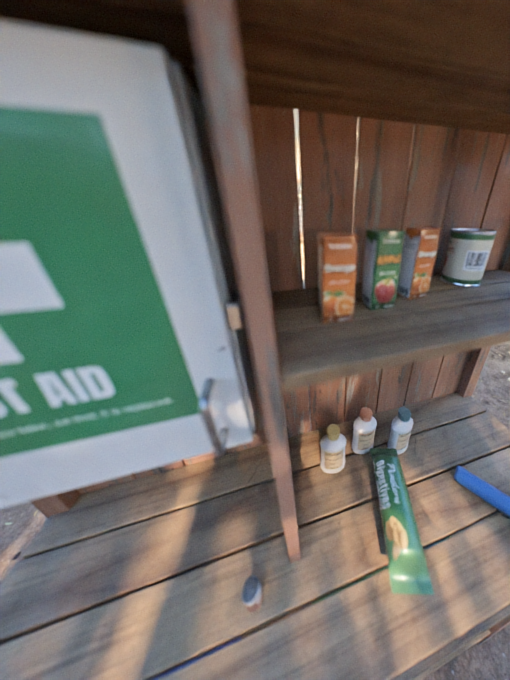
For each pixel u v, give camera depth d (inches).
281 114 11.84
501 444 22.12
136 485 18.84
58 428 8.69
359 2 5.60
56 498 16.52
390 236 11.25
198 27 4.00
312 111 12.17
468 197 17.22
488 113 12.34
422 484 18.94
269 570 14.47
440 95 10.33
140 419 9.56
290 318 12.02
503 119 13.19
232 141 4.80
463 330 10.88
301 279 16.06
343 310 11.32
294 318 12.02
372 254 11.77
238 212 5.39
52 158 5.69
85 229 6.45
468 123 13.84
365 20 6.15
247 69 8.37
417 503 17.73
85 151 5.81
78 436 9.07
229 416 10.94
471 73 8.61
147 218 6.77
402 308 13.20
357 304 13.73
